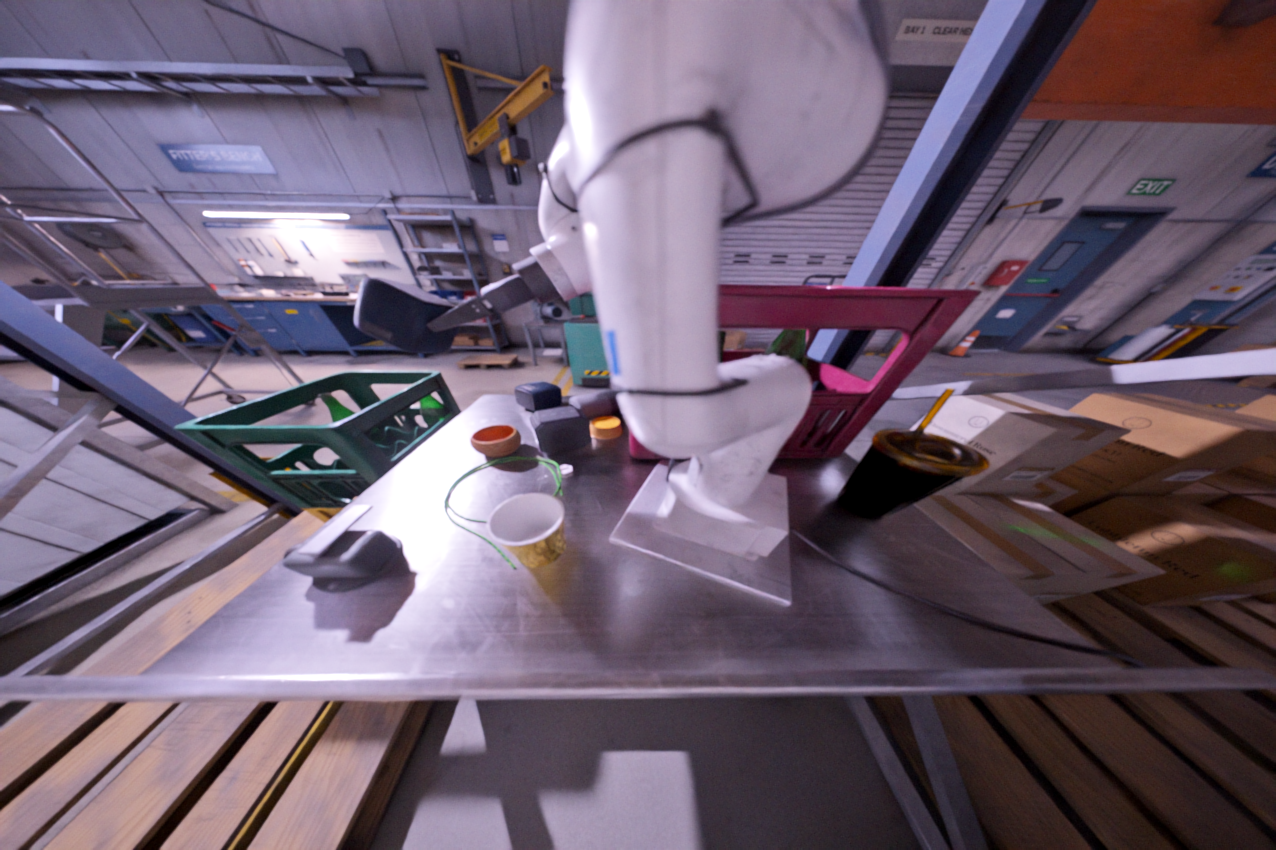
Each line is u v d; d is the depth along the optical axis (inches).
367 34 88.58
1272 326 130.12
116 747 21.20
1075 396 104.34
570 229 12.07
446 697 7.66
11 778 19.84
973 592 11.69
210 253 129.59
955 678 7.12
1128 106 15.62
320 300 121.29
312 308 123.63
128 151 106.58
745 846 20.35
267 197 116.35
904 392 19.40
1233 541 27.26
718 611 10.89
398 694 6.74
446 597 11.23
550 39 89.48
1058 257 139.78
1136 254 133.27
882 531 14.50
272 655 9.44
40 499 33.15
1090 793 19.87
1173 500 32.41
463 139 104.58
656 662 9.41
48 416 33.14
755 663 9.42
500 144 86.42
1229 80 14.90
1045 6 14.27
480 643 9.83
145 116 100.38
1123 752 21.64
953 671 7.27
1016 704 24.04
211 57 91.47
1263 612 31.14
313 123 101.86
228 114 100.19
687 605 11.07
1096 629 29.39
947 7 77.42
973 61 14.85
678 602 11.17
